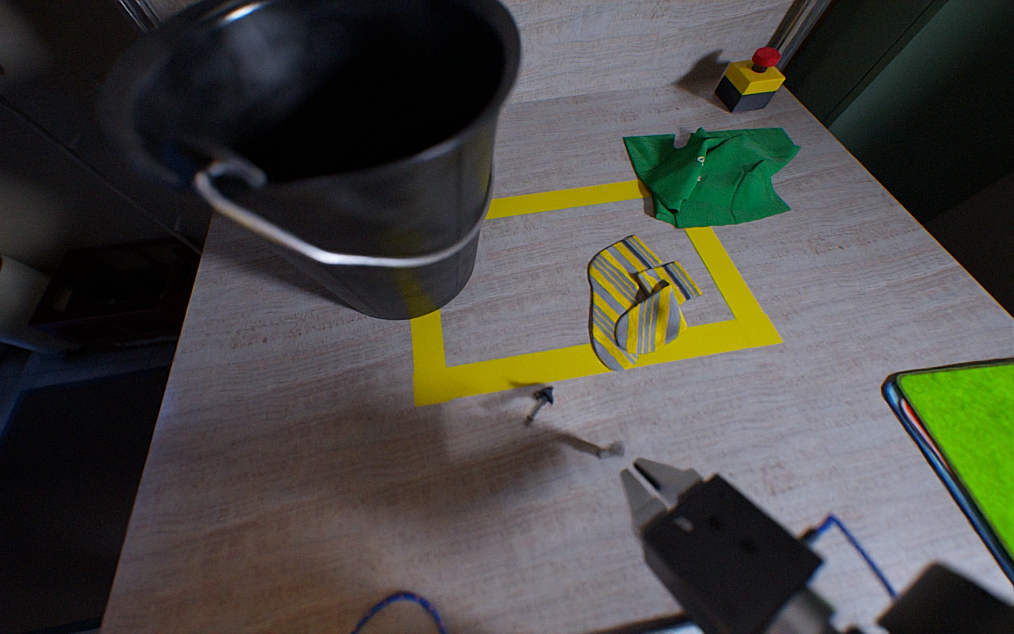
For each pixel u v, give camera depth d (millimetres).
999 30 589
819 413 379
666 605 306
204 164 171
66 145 874
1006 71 664
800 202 521
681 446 366
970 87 686
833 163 557
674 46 608
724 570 220
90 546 960
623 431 375
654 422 378
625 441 370
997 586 307
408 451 370
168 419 392
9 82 742
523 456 365
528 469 359
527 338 428
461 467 362
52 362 1226
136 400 1148
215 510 348
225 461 370
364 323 443
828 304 440
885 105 696
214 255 499
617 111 632
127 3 428
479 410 388
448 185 249
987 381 384
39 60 716
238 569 325
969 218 1066
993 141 839
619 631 299
